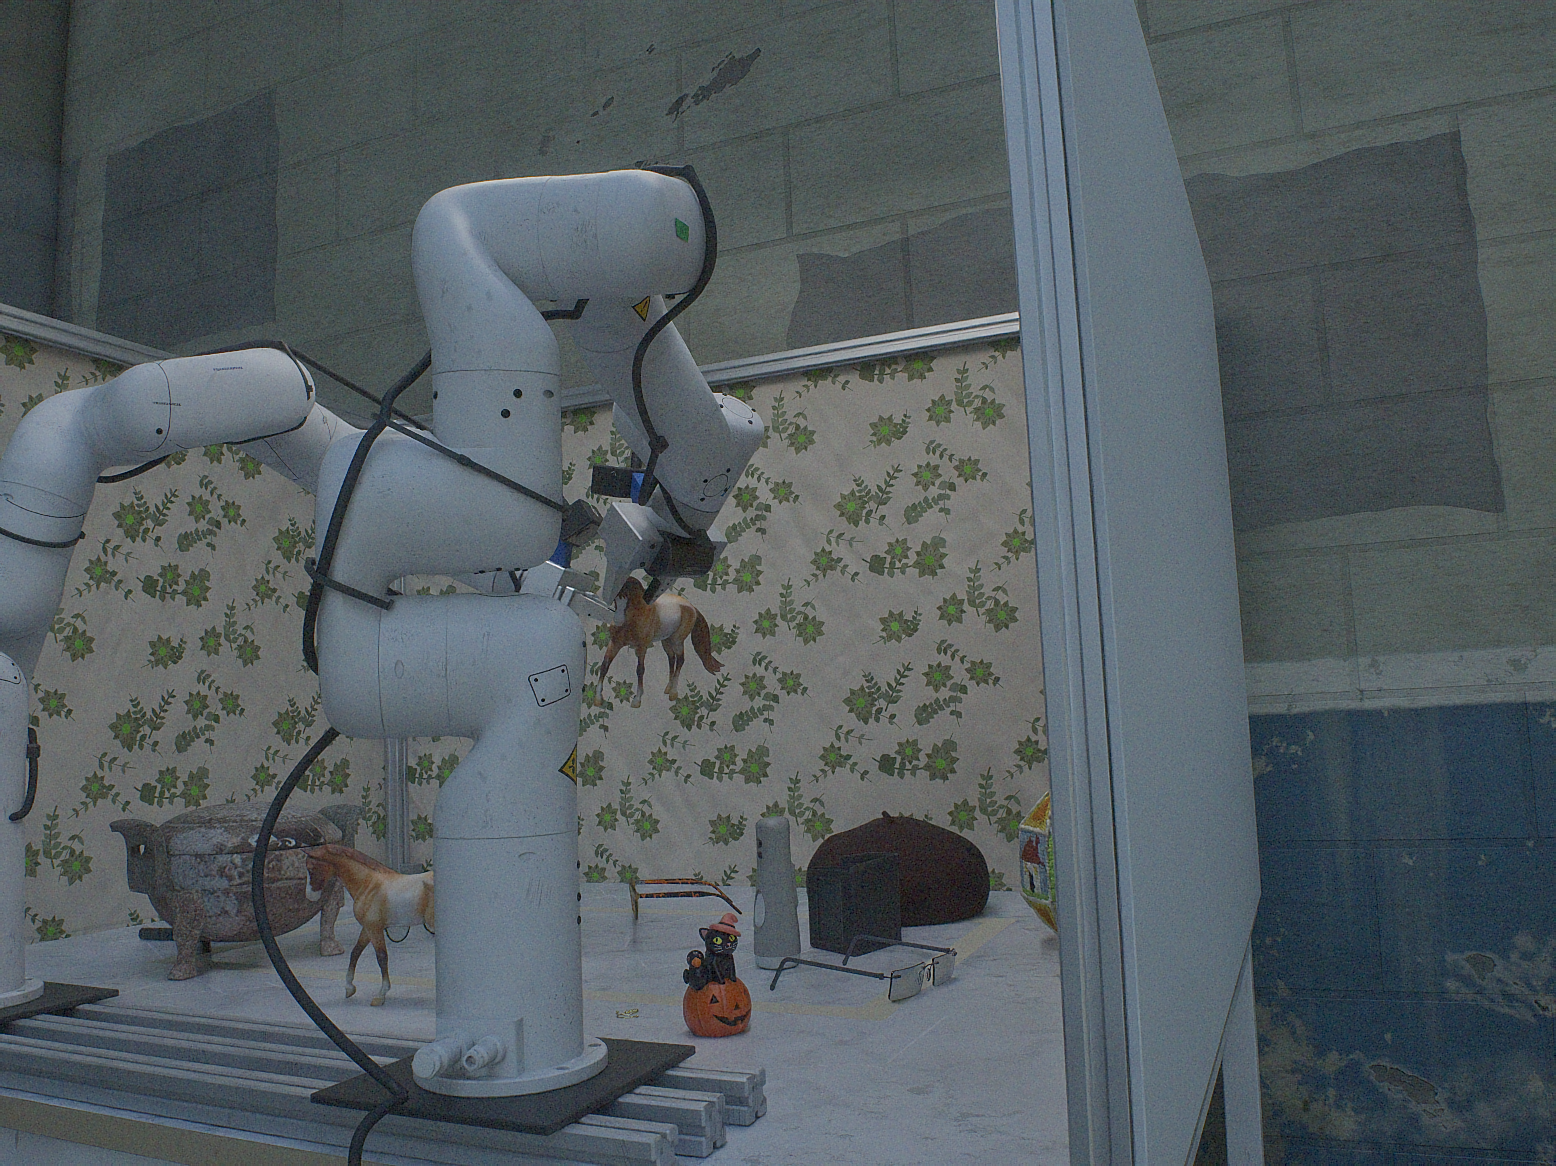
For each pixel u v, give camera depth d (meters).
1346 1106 1.593
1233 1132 1.538
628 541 1.248
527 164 2.289
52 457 1.091
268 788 1.936
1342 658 1.646
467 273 0.775
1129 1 0.949
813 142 2.045
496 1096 0.731
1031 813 1.331
